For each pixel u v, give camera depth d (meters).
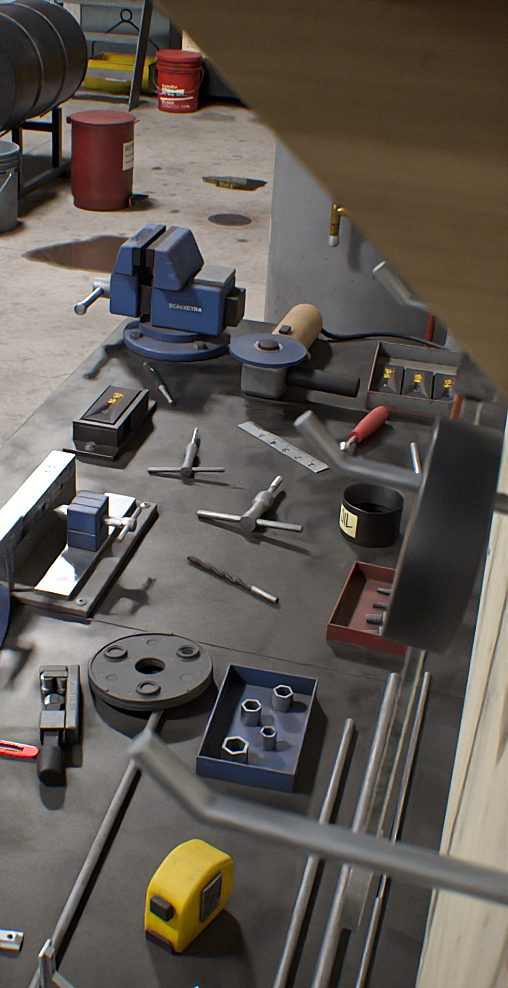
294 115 0.173
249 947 0.888
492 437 0.304
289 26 0.167
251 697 1.149
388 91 0.168
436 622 0.296
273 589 1.316
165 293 1.831
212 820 0.202
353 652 1.224
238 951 0.884
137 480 1.510
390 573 1.329
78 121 5.308
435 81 0.165
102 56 8.305
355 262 2.620
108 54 8.300
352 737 1.109
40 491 1.335
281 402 1.736
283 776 1.031
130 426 1.609
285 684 1.156
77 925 0.896
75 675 1.130
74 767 1.051
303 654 1.217
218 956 0.879
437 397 1.767
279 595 1.307
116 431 1.555
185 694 1.114
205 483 1.514
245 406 1.717
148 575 1.325
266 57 0.170
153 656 1.174
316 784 1.051
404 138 0.171
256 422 1.674
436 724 1.132
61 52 5.473
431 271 0.179
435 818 1.021
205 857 0.882
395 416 1.719
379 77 0.167
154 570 1.335
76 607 1.247
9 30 5.099
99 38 7.452
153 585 1.309
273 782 1.037
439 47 0.163
